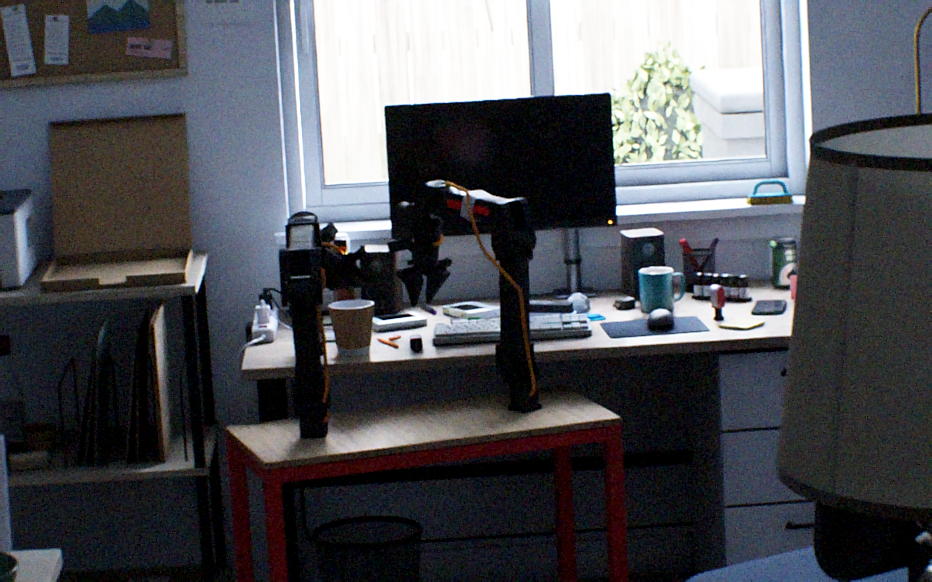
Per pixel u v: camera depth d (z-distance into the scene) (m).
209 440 6.442
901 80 6.587
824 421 2.061
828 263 2.058
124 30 6.477
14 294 6.098
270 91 6.531
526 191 6.372
